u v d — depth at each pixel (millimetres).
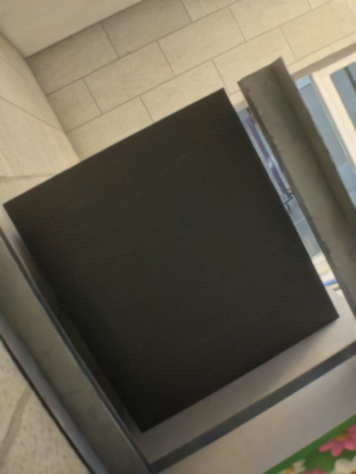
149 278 575
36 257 550
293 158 502
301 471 373
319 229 512
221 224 586
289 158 502
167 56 2449
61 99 2366
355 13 2621
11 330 451
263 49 2538
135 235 569
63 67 2359
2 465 313
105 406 504
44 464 373
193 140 574
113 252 565
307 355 576
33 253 549
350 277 522
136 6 2405
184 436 538
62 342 470
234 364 600
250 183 590
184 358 588
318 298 615
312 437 436
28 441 370
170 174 572
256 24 2523
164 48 2444
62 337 491
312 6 2573
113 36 2394
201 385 594
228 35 2500
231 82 2517
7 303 458
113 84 2408
